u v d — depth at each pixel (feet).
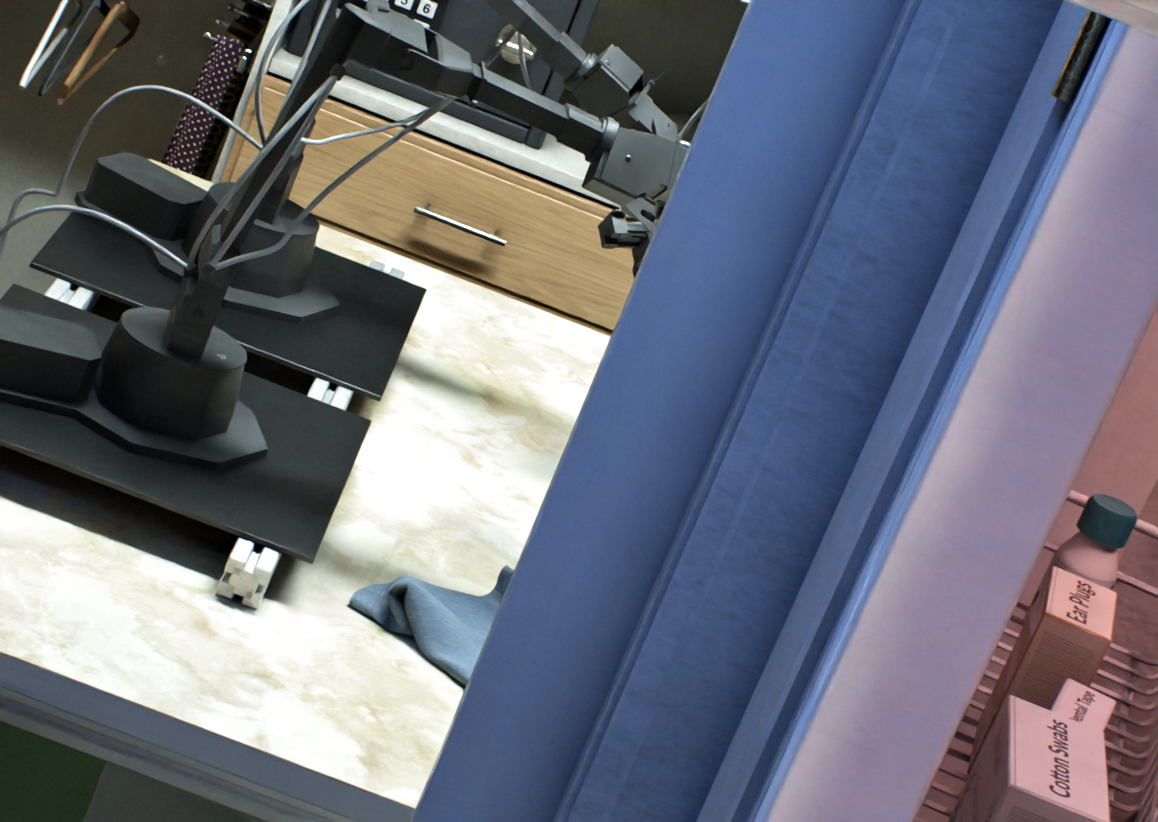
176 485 10.155
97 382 10.506
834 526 6.129
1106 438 5.806
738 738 6.287
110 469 10.085
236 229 10.167
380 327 12.049
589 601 6.742
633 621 6.748
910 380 5.952
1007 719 4.253
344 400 11.338
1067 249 2.707
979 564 2.794
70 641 9.330
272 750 9.183
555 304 14.485
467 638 10.196
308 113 10.192
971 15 6.115
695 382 6.574
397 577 10.522
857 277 6.293
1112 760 4.962
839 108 6.373
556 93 14.414
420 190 14.374
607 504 6.672
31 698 9.204
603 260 14.403
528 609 6.759
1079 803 4.086
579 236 14.378
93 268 11.542
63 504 10.116
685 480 6.641
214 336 10.611
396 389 11.992
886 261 6.272
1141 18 2.235
